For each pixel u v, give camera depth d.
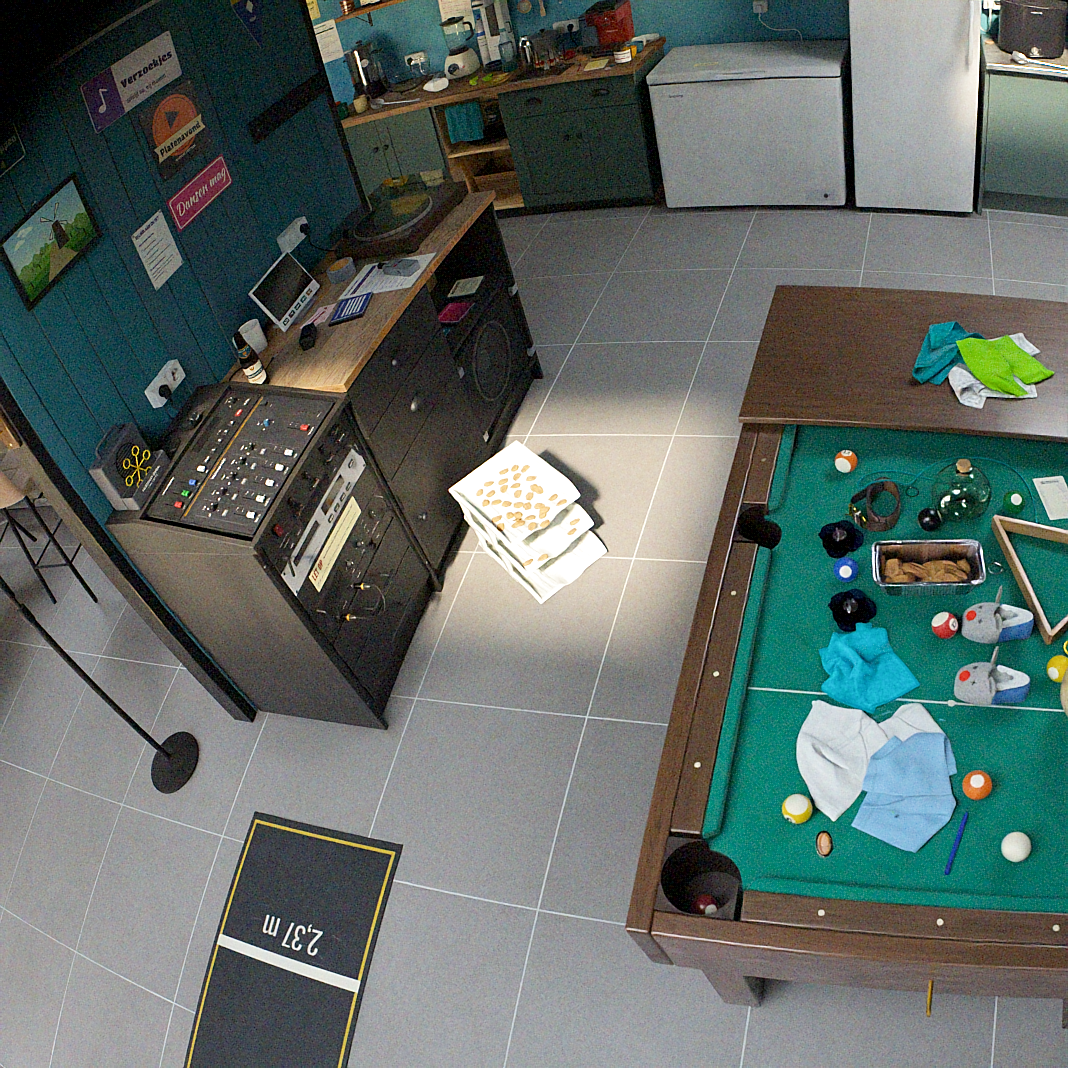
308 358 2.196
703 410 3.283
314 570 2.107
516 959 2.131
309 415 2.059
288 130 2.198
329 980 2.075
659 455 3.152
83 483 1.690
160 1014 1.971
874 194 4.044
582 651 2.676
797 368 2.082
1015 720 1.595
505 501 2.733
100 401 1.701
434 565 2.752
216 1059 1.907
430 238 2.546
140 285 1.750
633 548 2.902
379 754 2.492
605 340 3.600
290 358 2.213
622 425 3.262
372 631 2.427
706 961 1.462
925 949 1.326
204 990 2.028
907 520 1.878
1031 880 1.421
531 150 3.998
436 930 2.174
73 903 2.161
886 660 1.678
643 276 3.892
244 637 2.181
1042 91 3.466
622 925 2.184
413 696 2.609
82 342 1.578
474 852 2.307
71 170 1.330
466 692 2.609
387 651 2.521
